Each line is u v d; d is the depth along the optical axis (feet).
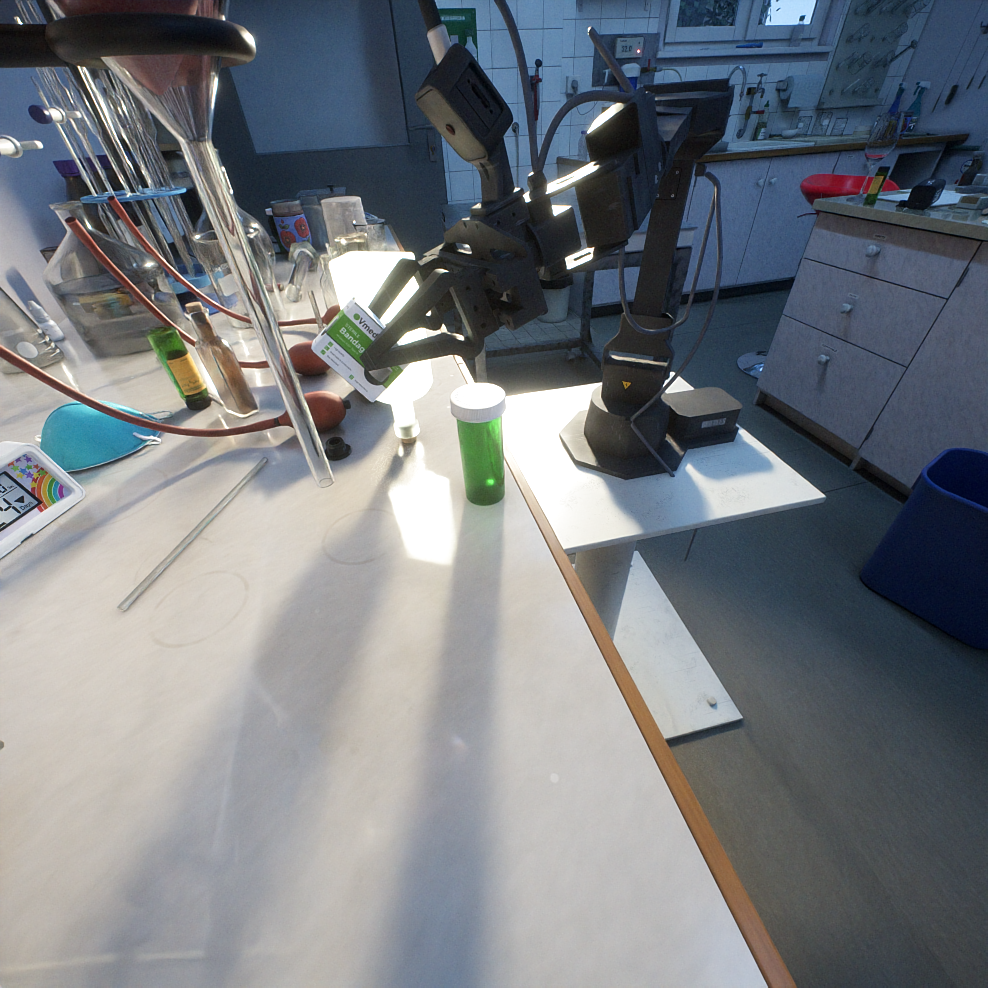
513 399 2.929
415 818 0.769
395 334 0.914
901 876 2.678
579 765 0.820
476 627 1.050
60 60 0.424
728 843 2.833
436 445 1.640
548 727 0.873
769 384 6.463
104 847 0.757
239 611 1.115
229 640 1.053
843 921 2.544
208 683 0.973
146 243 2.195
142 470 1.601
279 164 7.511
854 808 2.943
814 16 9.335
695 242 9.413
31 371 1.282
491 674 0.961
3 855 0.755
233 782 0.824
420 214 8.564
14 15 3.288
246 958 0.648
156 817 0.787
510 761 0.830
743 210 9.260
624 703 0.902
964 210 4.358
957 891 2.618
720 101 1.473
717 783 3.085
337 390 2.012
